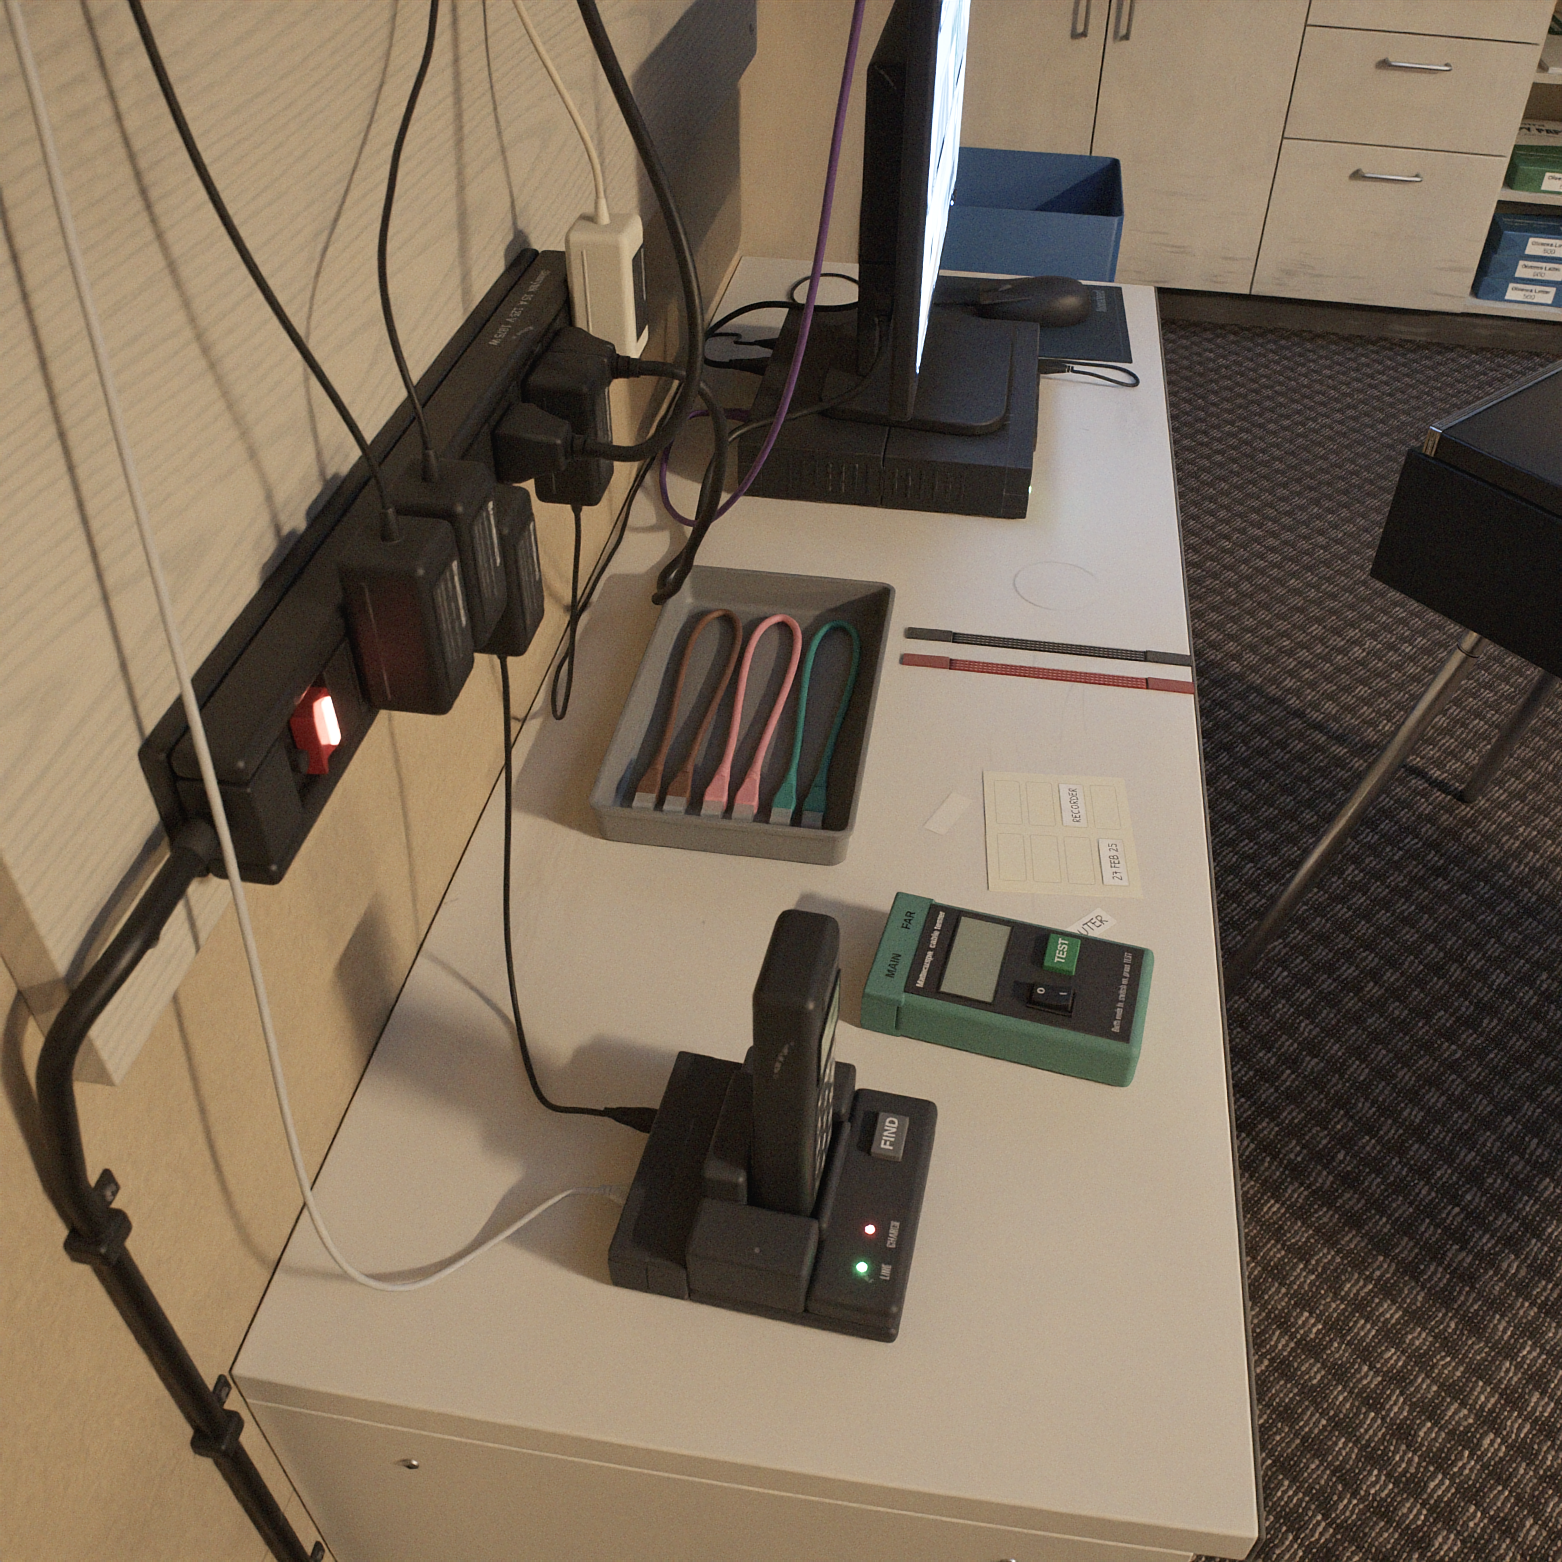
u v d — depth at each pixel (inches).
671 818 31.48
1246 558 99.23
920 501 42.87
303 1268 24.57
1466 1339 56.51
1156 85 113.41
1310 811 79.94
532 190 29.70
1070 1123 26.96
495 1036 28.41
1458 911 74.24
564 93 25.93
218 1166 22.25
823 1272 23.32
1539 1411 54.22
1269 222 118.99
